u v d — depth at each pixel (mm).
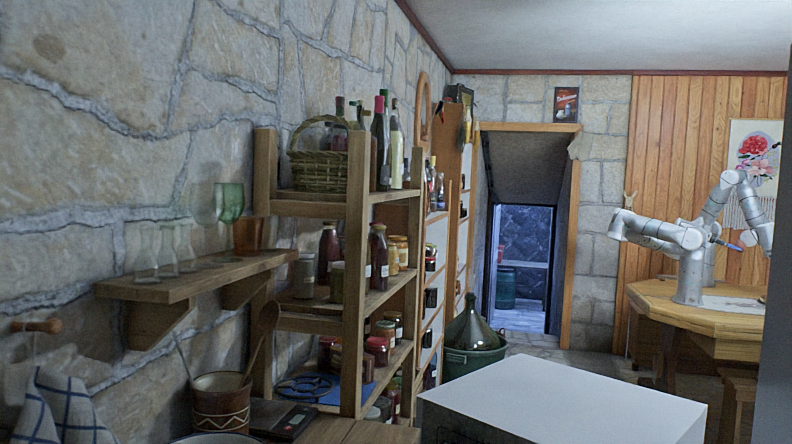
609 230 3258
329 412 1480
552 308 6288
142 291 900
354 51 2200
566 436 1309
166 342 1140
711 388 3879
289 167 1671
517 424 1363
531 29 3302
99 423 852
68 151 867
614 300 4557
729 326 2654
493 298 7572
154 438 1116
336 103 1810
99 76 918
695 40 3372
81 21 873
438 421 1504
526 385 1622
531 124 4585
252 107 1436
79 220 898
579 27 3209
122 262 1000
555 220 6612
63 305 876
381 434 1321
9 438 792
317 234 1928
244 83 1382
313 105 1823
